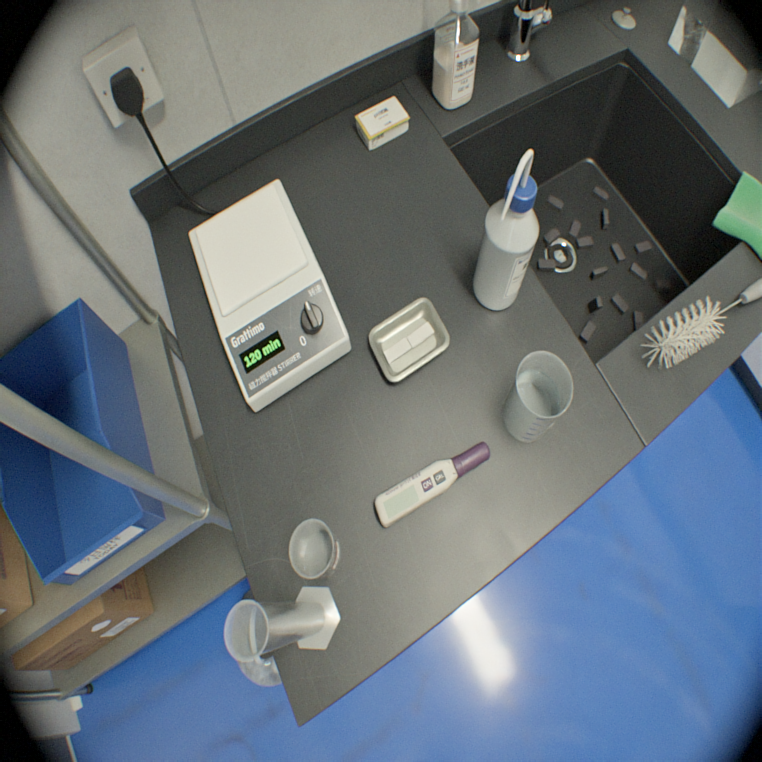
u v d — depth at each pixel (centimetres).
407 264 64.4
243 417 57.3
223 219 58.9
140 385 79.6
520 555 50.1
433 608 48.6
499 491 52.7
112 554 68.4
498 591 126.8
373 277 63.9
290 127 72.7
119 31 48.5
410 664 121.2
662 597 123.2
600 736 111.7
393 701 118.0
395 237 66.2
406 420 56.2
